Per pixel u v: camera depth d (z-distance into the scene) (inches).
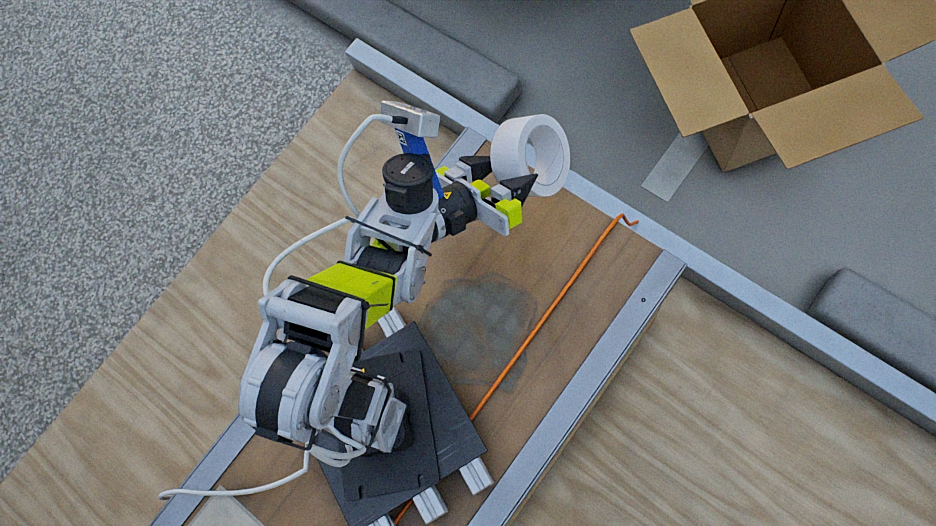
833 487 43.55
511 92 72.39
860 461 43.78
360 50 55.30
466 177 35.56
